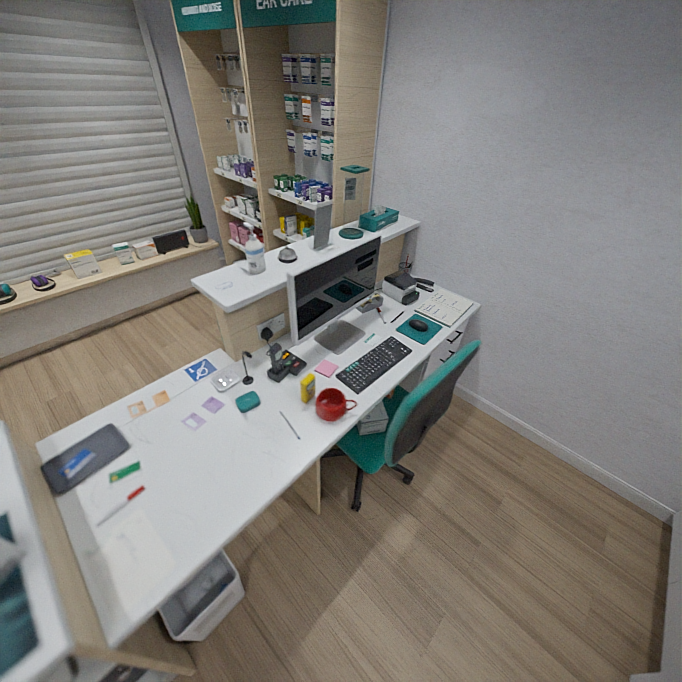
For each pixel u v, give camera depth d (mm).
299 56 1814
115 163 2368
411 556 1450
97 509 878
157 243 2632
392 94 1590
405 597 1335
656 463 1524
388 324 1593
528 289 1566
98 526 846
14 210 2089
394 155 1730
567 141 1217
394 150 1717
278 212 2332
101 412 1121
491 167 1435
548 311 1548
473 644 1232
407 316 1653
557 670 1187
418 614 1294
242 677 1140
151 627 988
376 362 1353
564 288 1454
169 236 2676
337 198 1734
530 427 1914
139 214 2630
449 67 1371
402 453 1182
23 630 572
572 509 1643
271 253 1402
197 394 1201
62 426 1889
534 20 1131
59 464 968
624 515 1630
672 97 999
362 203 1911
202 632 1147
